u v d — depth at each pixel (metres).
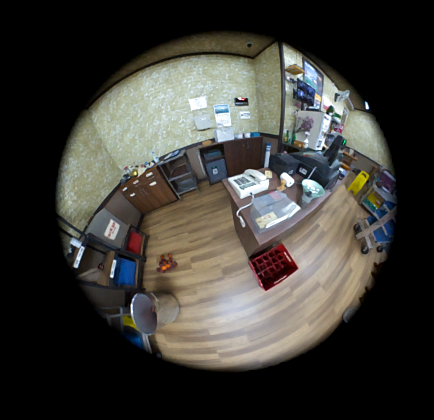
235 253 0.909
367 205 0.600
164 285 0.667
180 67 0.406
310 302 0.350
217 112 1.156
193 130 1.270
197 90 0.787
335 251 0.577
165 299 0.461
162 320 0.262
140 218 1.421
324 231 0.802
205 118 1.132
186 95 0.797
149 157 1.252
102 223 0.453
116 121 0.532
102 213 0.480
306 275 0.557
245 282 0.676
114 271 0.403
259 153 1.659
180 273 0.785
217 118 1.237
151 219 1.449
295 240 0.859
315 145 0.809
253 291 0.599
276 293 0.534
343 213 0.845
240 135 1.325
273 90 0.716
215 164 1.561
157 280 0.700
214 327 0.367
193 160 1.667
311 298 0.374
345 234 0.636
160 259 0.904
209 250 0.970
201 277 0.753
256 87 0.897
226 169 1.760
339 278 0.356
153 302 0.340
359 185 0.811
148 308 0.366
